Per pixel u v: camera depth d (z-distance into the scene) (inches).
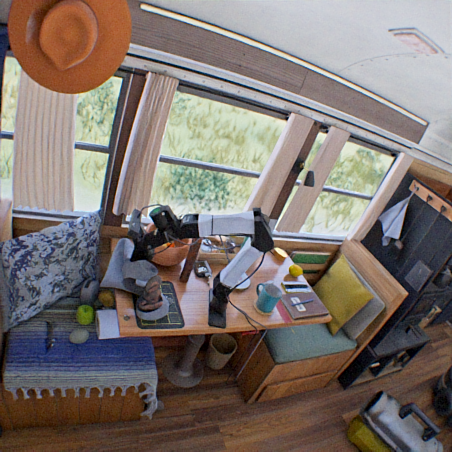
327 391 76.87
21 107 36.75
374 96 55.47
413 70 44.10
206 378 69.76
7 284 39.08
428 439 55.39
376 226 77.04
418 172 75.01
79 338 43.74
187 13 38.43
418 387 86.73
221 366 72.77
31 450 43.20
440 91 49.11
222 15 38.97
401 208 68.94
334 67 49.49
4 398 39.38
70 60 31.10
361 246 74.13
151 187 50.67
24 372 37.71
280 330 64.99
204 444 55.87
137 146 45.80
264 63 45.81
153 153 47.77
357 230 74.50
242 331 52.67
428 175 77.26
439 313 110.43
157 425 56.15
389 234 70.01
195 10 38.01
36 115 38.06
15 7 28.55
